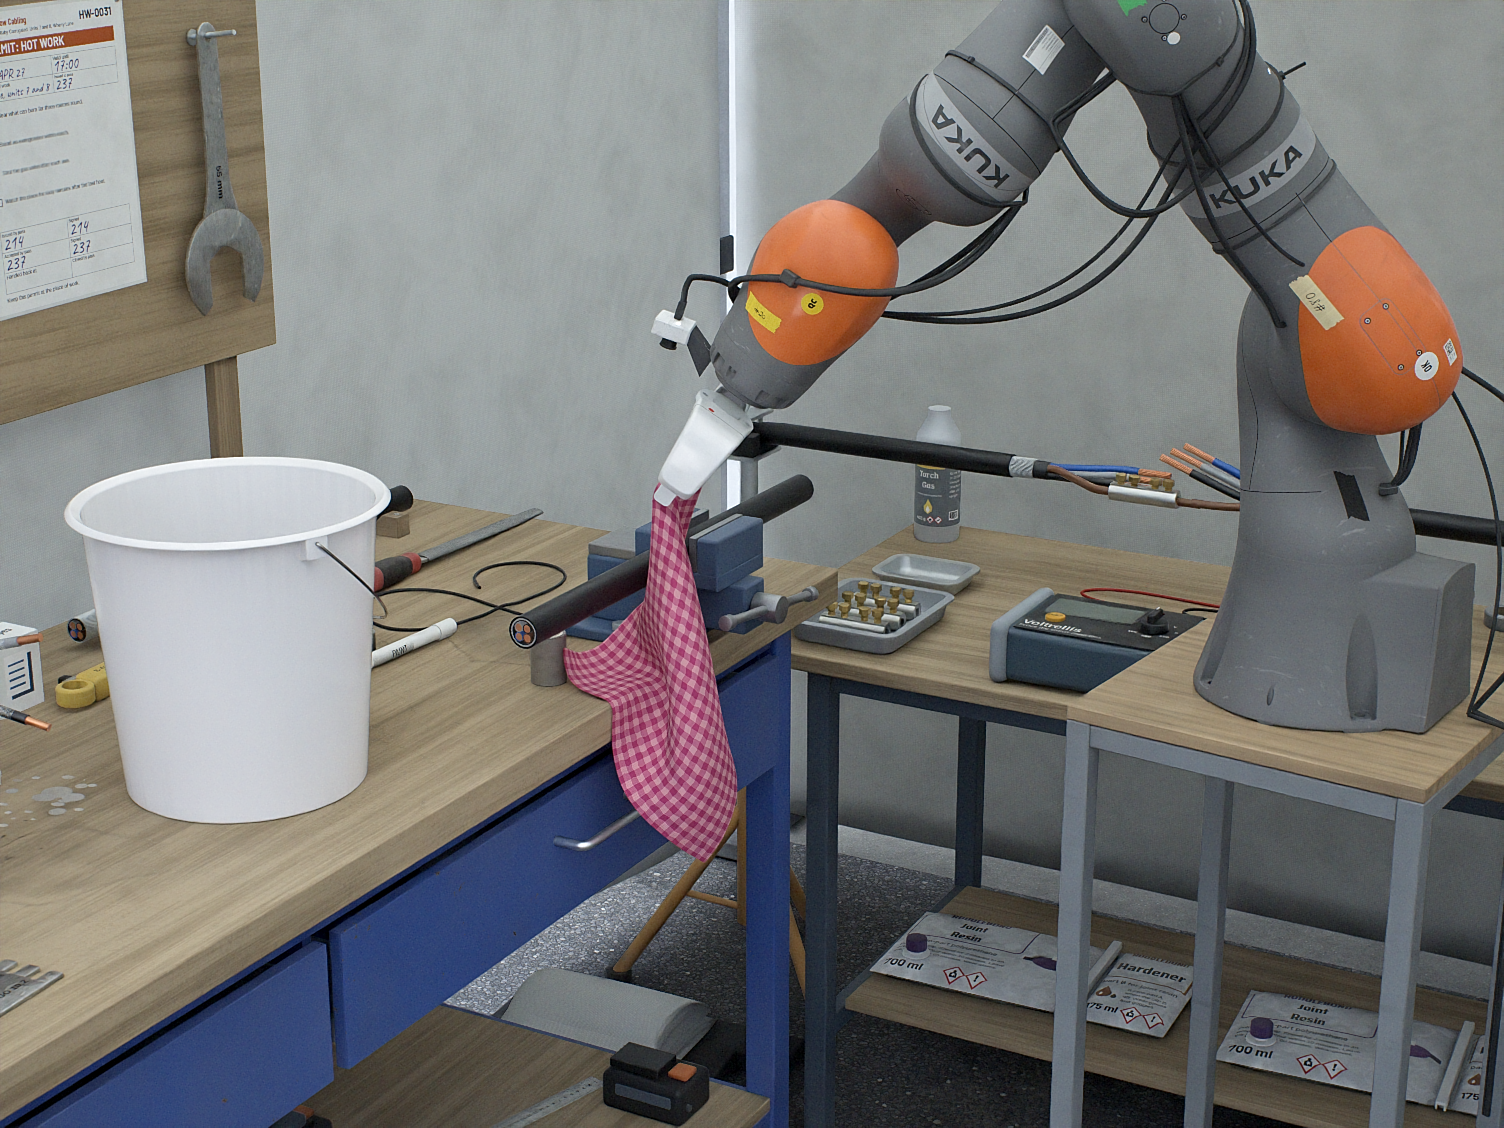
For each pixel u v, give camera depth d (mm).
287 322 2951
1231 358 3521
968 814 3529
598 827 2436
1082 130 3538
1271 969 3281
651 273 3687
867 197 2273
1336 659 2302
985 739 3514
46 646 2520
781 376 2234
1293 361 2238
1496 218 3287
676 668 2348
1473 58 3246
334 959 2084
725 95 3848
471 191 3251
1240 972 3273
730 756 2408
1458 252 3324
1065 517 3720
